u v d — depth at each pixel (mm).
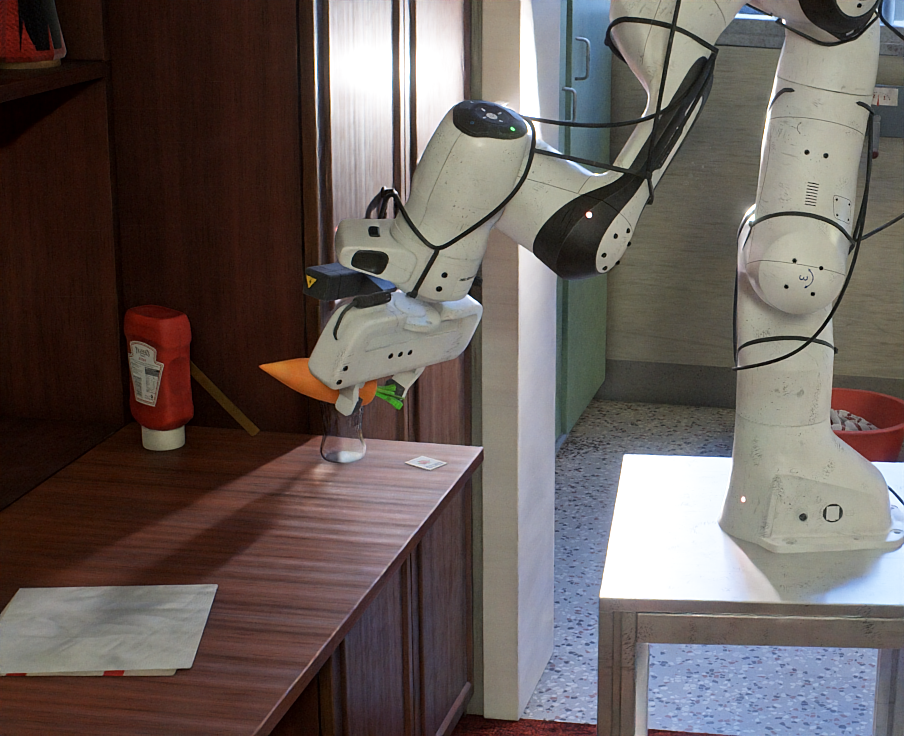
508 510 2897
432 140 1561
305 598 1656
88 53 1984
